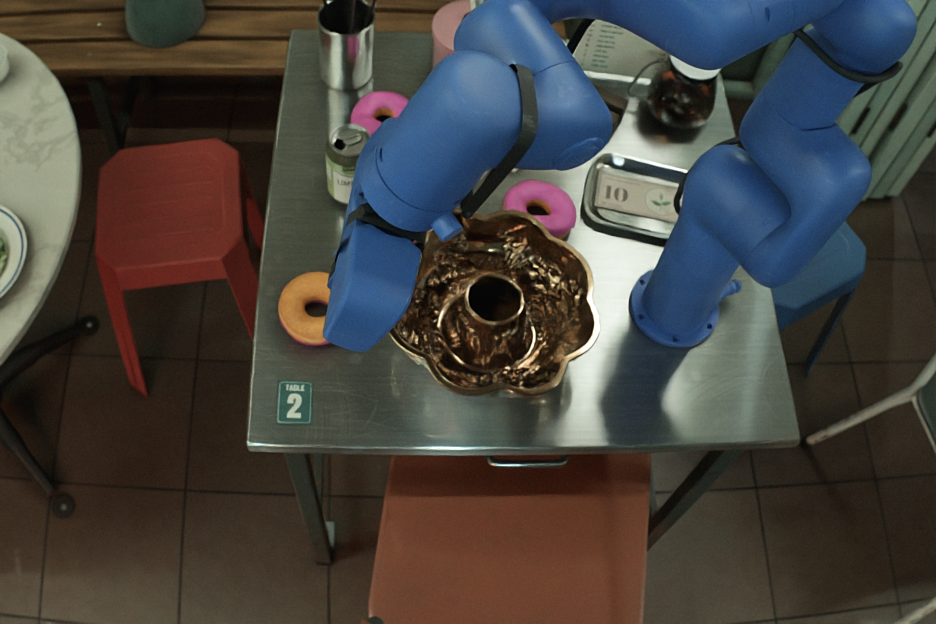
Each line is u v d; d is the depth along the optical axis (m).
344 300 0.676
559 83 0.665
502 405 1.192
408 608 1.319
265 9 1.933
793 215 0.983
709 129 1.498
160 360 1.933
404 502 1.406
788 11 0.722
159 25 1.790
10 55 1.380
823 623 1.832
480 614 1.331
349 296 0.675
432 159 0.637
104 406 1.854
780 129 0.961
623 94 1.510
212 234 1.606
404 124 0.644
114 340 1.938
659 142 1.466
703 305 1.210
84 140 2.207
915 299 2.321
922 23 1.889
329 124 1.391
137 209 1.609
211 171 1.676
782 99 0.950
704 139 1.484
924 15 1.868
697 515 1.932
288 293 1.187
